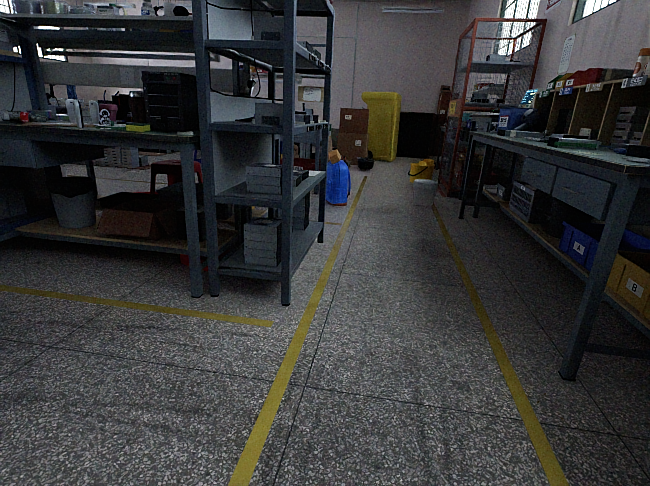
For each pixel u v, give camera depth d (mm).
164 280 2028
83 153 2033
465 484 986
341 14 9013
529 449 1101
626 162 1196
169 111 1730
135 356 1413
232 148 1911
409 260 2487
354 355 1485
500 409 1247
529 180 1900
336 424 1153
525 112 2891
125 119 2654
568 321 1825
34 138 1721
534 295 2079
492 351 1557
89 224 2255
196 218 1750
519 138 2459
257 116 1613
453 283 2176
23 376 1283
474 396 1300
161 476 965
